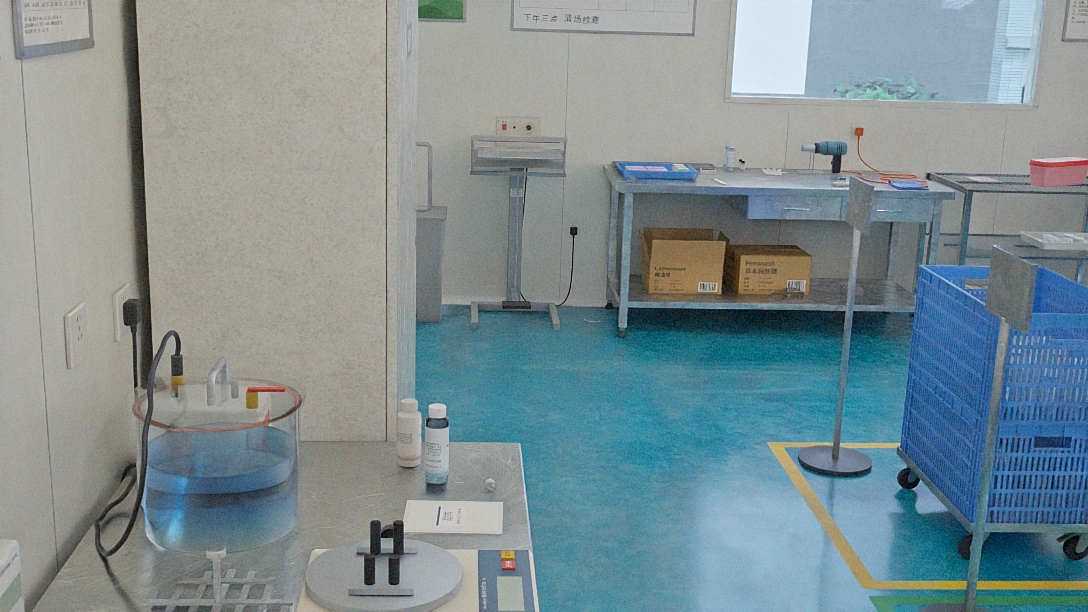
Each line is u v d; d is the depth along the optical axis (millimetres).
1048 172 5869
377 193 2184
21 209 1642
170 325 2222
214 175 2160
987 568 3626
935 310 3914
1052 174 5886
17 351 1636
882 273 6578
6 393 1598
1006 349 3050
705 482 4198
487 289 6477
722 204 6435
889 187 5858
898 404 5074
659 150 6345
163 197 2165
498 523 1915
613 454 4425
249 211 2179
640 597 3385
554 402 4962
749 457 4438
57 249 1790
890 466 4396
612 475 4232
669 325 6170
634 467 4310
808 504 4042
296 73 2125
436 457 2048
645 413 4867
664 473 4265
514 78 6213
